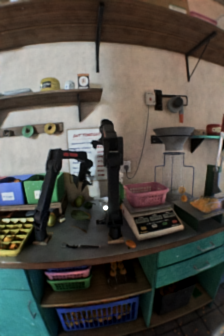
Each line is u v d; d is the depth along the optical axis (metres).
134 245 0.616
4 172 1.099
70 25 0.844
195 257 0.708
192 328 0.772
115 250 0.628
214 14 1.195
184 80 1.253
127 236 0.729
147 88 1.206
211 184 0.880
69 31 0.906
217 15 1.202
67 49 1.041
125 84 1.169
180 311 0.850
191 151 1.358
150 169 1.320
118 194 0.657
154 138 1.276
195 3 1.139
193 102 1.302
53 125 1.063
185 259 0.707
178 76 1.237
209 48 1.046
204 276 1.004
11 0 0.573
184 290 0.831
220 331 0.683
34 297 0.588
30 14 0.672
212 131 1.198
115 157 0.602
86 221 0.904
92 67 1.102
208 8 1.171
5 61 0.960
